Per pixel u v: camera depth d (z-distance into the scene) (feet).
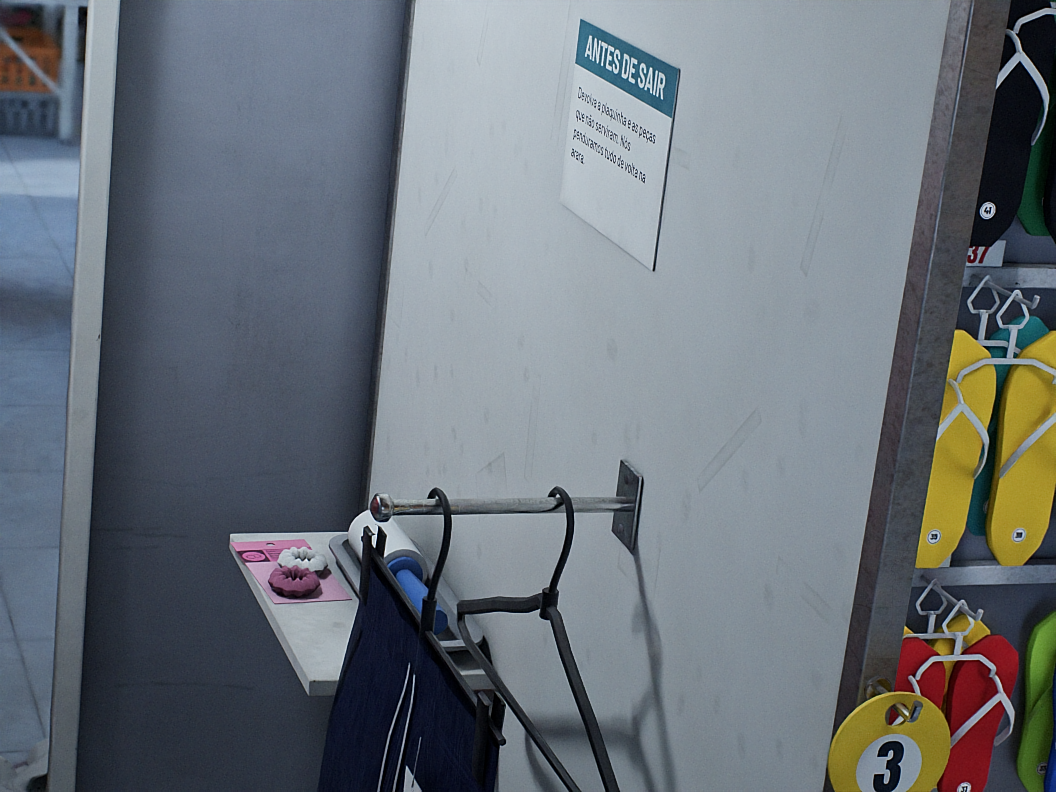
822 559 4.829
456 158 7.174
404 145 7.704
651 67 5.692
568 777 5.710
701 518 5.412
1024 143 8.084
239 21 7.509
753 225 5.151
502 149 6.763
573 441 6.206
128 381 7.774
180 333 7.778
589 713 5.573
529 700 6.527
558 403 6.315
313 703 8.371
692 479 5.462
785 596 4.993
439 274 7.335
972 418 8.244
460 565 7.122
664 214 5.626
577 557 6.174
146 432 7.850
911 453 4.515
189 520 7.999
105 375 7.743
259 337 7.869
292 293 7.856
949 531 8.498
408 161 7.660
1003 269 8.599
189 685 8.196
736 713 5.226
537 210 6.479
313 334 7.926
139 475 7.891
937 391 4.489
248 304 7.820
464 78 7.102
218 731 8.288
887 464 4.542
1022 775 9.233
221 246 7.727
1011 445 8.464
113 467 7.853
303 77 7.633
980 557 9.080
